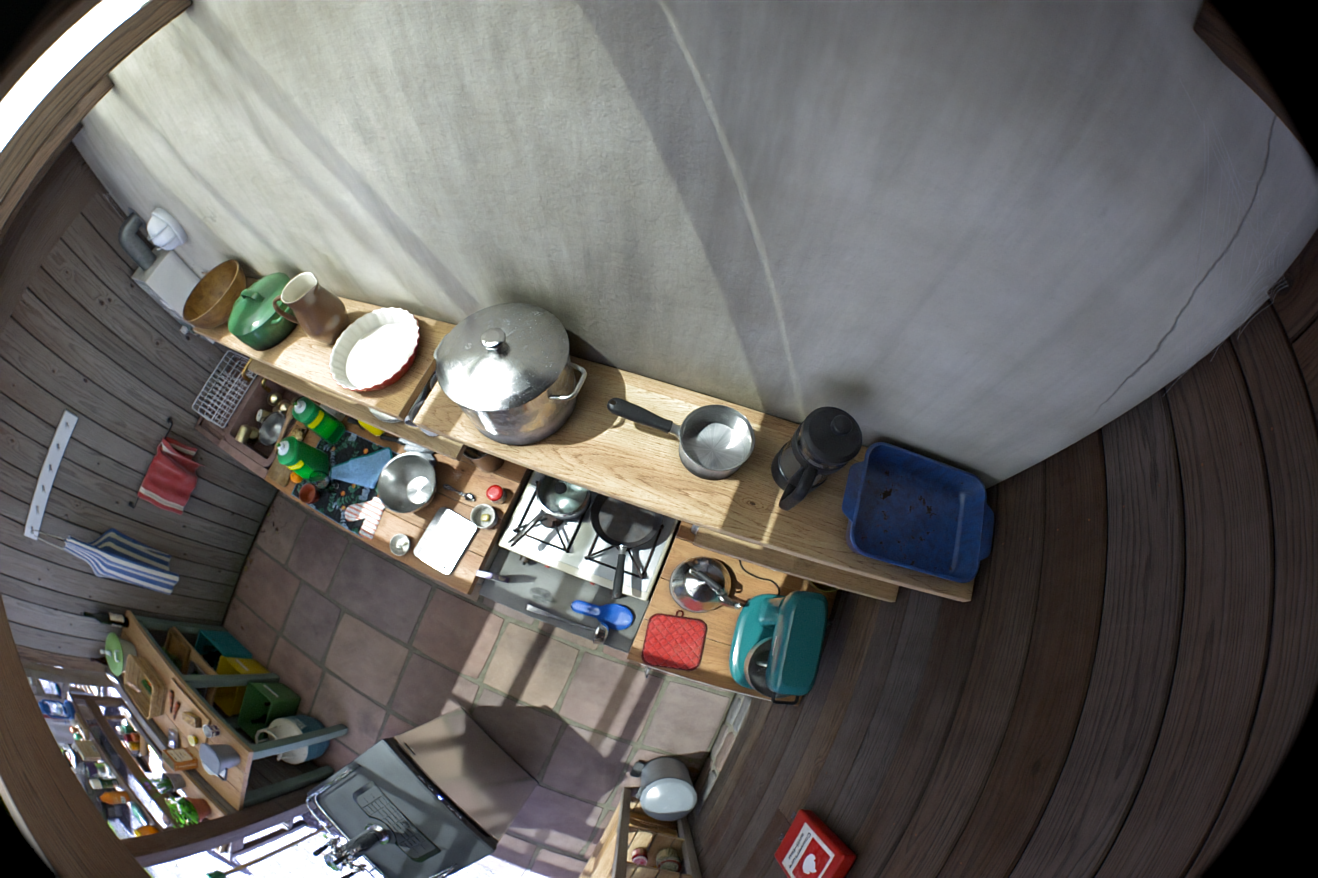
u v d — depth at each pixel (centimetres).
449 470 162.9
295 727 164.9
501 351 70.3
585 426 85.7
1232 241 11.7
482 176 53.2
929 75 23.1
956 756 49.1
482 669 210.7
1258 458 13.5
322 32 30.8
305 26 29.4
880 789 62.2
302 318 84.6
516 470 162.5
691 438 83.7
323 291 85.8
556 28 30.4
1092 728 26.2
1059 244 29.7
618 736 195.2
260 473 163.3
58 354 81.1
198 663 154.3
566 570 150.9
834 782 79.5
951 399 60.0
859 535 75.2
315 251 85.3
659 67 32.6
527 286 75.1
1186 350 26.1
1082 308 33.9
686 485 80.4
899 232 39.9
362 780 112.4
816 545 75.0
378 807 107.6
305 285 85.6
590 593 153.2
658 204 49.8
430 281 83.5
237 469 213.9
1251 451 14.9
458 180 54.9
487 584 154.7
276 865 130.6
